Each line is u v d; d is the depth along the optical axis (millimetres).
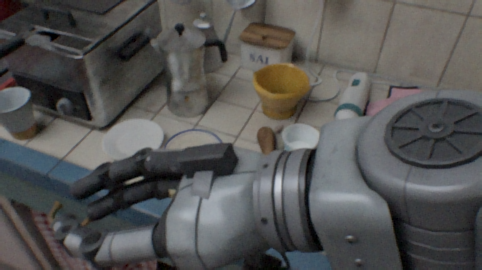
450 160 160
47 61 774
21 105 785
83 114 833
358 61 1025
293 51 1081
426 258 188
